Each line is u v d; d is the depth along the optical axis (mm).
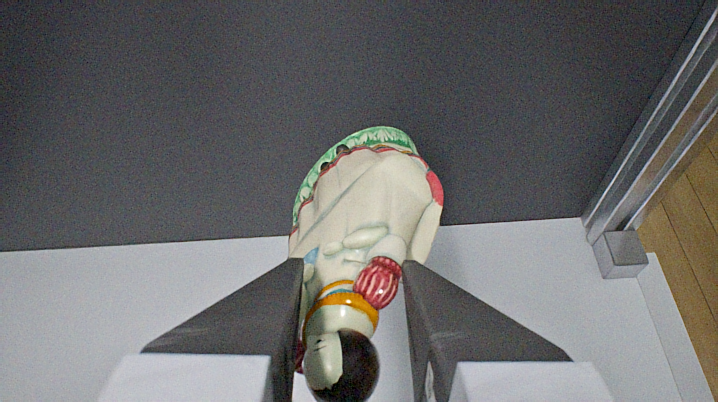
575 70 333
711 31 286
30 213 489
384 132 205
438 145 403
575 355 429
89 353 477
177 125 376
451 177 445
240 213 495
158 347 81
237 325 91
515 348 86
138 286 518
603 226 454
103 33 299
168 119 370
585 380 68
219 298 500
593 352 428
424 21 296
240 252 531
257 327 90
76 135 383
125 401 59
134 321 494
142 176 435
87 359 474
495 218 513
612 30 303
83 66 322
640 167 377
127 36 301
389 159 156
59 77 329
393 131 208
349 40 308
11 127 373
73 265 543
